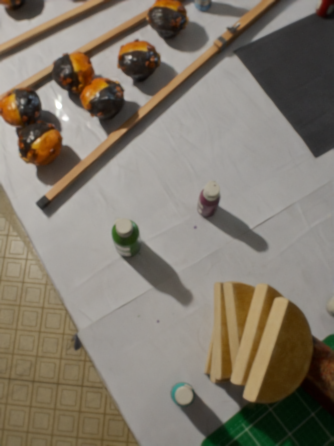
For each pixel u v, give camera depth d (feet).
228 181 2.854
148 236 2.752
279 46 3.134
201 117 2.977
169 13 2.948
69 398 4.775
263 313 2.076
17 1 3.063
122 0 3.245
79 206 2.801
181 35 3.159
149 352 2.565
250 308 2.157
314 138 2.932
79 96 3.015
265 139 2.938
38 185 2.838
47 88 3.032
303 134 2.936
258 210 2.801
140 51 2.858
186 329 2.602
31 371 4.848
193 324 2.610
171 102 3.007
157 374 2.532
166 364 2.548
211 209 2.636
